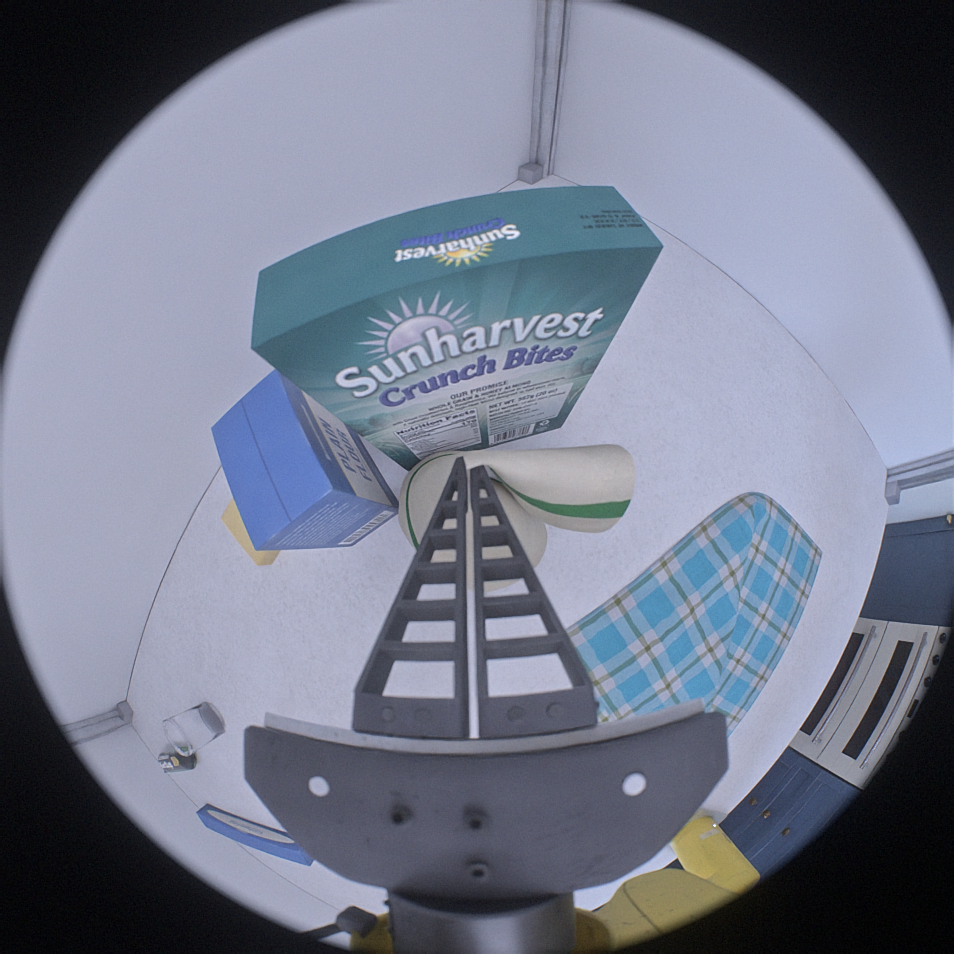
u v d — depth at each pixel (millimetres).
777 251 332
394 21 97
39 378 94
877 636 510
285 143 181
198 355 286
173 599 390
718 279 458
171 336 236
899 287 152
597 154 413
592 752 61
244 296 294
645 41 130
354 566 395
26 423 92
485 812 52
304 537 259
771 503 383
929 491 431
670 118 255
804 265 305
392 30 110
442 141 323
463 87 246
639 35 122
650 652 347
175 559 403
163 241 157
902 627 402
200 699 357
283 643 378
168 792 261
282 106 138
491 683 364
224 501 416
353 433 399
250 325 330
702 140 257
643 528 390
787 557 367
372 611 384
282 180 218
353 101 185
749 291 449
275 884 221
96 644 252
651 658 345
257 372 392
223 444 228
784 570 364
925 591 363
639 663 345
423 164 341
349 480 266
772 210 276
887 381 281
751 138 191
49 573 151
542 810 51
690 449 405
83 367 146
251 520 216
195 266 210
